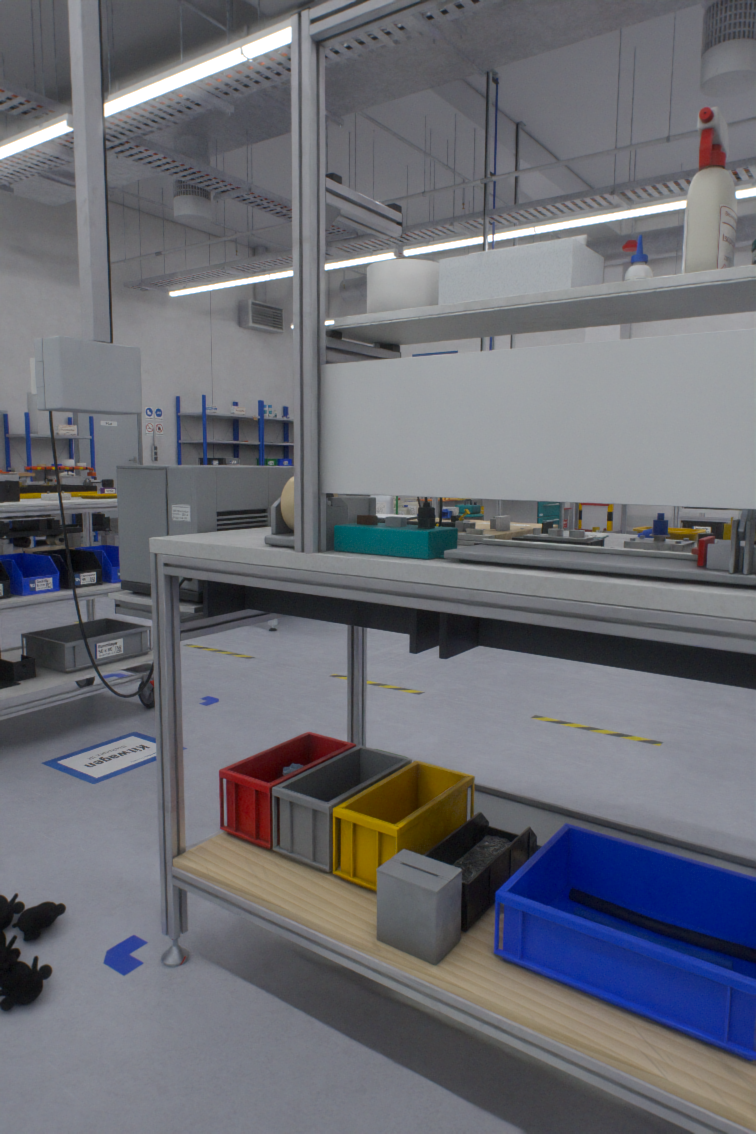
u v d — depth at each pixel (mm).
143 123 5195
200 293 11693
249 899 1459
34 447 9707
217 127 6385
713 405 927
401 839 1439
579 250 1089
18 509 2645
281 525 1404
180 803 1589
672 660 1139
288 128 6393
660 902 1387
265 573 1348
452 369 1124
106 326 1563
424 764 1707
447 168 7857
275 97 5850
